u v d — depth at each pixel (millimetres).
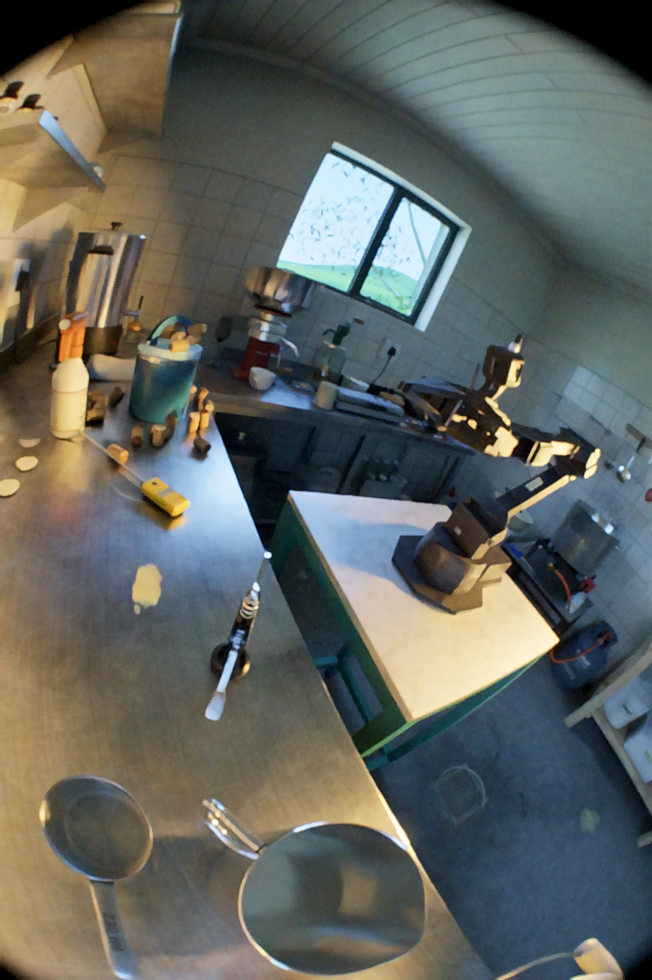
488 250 1639
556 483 612
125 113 379
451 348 2088
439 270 1762
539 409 2270
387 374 2056
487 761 1236
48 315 900
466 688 459
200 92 574
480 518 601
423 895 111
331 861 198
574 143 497
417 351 2017
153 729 249
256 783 246
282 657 367
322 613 1666
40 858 105
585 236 1215
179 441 639
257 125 813
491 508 601
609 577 1803
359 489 2372
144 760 223
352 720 1255
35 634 258
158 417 657
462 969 96
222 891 117
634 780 1011
